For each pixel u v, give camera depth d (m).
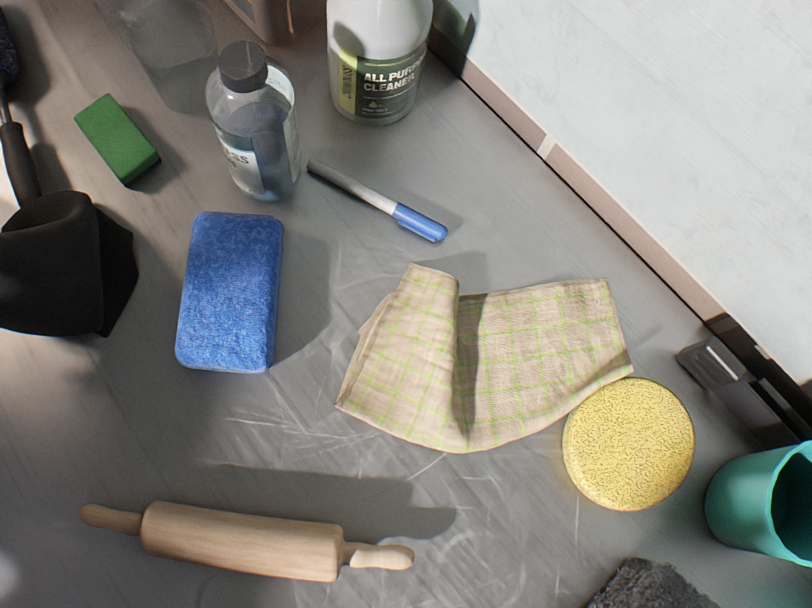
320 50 0.660
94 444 0.441
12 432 0.442
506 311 0.498
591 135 0.514
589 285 0.514
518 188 0.570
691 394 0.456
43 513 0.406
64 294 0.460
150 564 0.389
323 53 0.657
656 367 0.472
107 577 0.381
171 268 0.528
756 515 0.329
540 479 0.426
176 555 0.369
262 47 0.662
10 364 0.475
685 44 0.384
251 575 0.388
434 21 0.630
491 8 0.548
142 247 0.539
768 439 0.414
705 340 0.441
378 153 0.592
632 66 0.444
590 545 0.393
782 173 0.359
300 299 0.514
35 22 0.682
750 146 0.372
